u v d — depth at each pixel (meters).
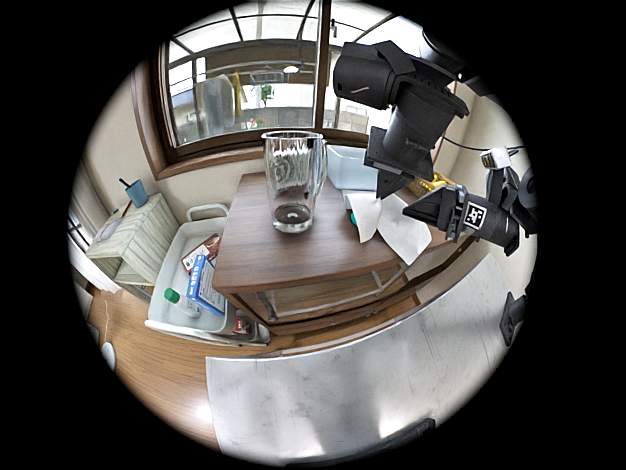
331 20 0.124
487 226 0.093
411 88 0.067
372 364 0.113
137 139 0.210
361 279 0.403
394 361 0.111
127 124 0.152
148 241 0.299
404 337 0.132
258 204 0.300
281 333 0.674
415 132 0.098
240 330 0.422
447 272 0.656
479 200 0.103
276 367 0.114
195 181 0.401
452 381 0.060
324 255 0.214
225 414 0.059
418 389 0.074
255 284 0.176
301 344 0.761
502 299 0.115
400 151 0.133
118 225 0.231
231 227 0.248
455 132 0.374
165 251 0.383
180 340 0.629
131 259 0.217
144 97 0.139
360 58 0.067
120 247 0.181
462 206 0.117
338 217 0.280
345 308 0.467
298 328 0.596
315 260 0.208
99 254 0.145
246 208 0.289
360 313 0.665
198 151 0.396
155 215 0.340
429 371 0.088
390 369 0.105
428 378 0.081
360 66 0.072
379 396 0.082
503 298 0.115
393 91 0.080
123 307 0.591
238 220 0.262
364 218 0.236
